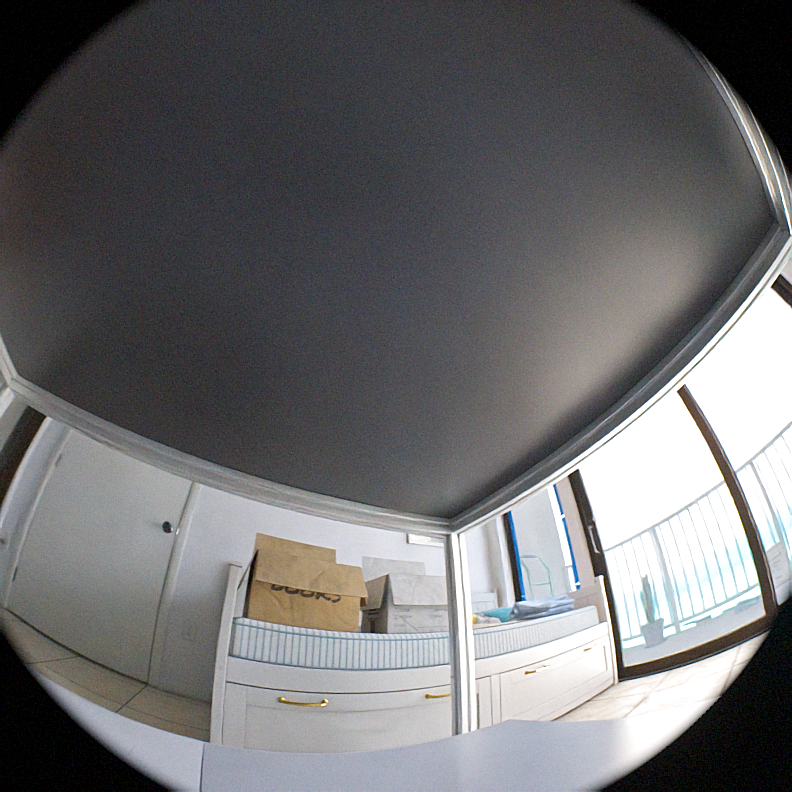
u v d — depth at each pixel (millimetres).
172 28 130
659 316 385
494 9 143
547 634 1063
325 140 257
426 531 869
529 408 545
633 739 86
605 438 539
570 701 792
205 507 1645
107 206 269
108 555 1139
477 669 828
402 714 645
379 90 220
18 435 1017
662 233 290
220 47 165
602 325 408
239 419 577
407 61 196
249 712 497
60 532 1020
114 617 947
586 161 250
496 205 303
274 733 477
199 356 462
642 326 403
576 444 604
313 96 222
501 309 401
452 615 734
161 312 398
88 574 999
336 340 443
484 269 361
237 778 89
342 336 438
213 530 1584
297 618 866
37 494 1025
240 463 701
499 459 669
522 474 721
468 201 302
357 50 188
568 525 1808
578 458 589
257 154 261
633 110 190
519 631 1034
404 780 120
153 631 1027
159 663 917
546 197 289
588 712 682
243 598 1383
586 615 1211
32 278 314
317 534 1890
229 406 550
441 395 521
